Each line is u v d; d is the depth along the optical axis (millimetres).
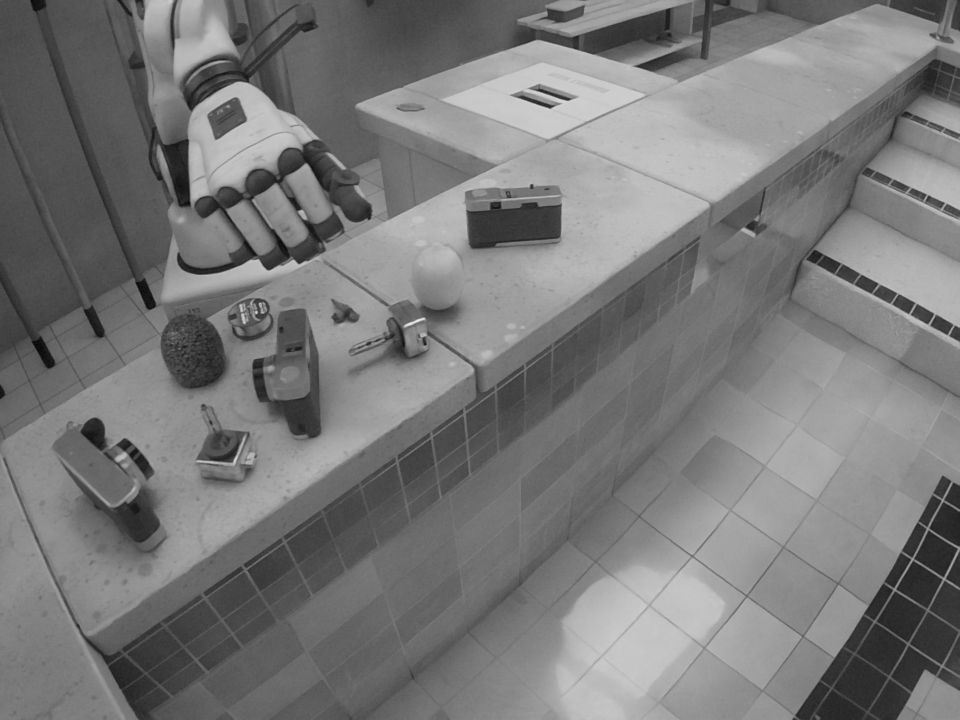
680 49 3869
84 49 1831
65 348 2090
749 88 1235
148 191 2245
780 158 1026
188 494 596
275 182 558
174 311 1145
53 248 2080
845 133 1292
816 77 1292
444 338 737
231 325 771
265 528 589
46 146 1898
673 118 1124
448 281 720
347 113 2684
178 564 542
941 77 1622
